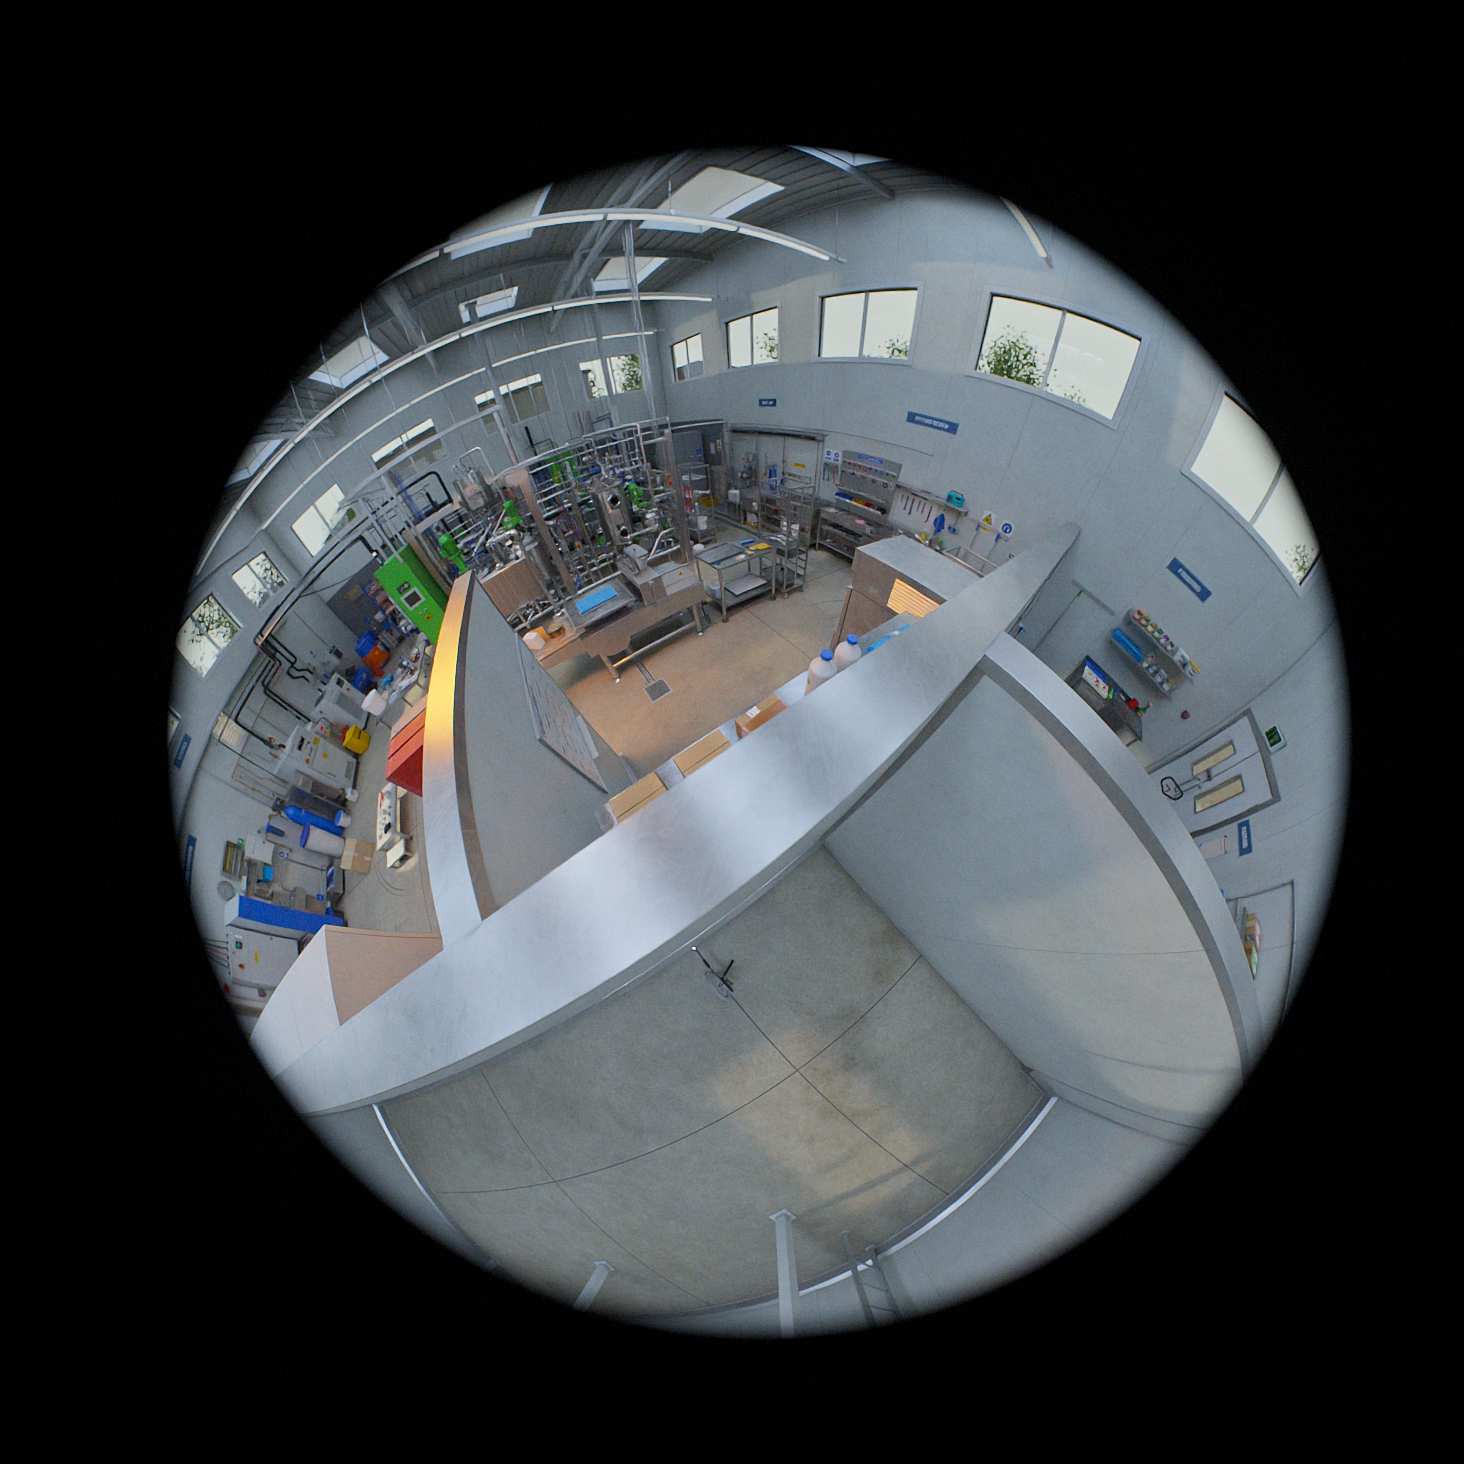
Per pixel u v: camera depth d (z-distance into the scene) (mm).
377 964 320
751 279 1663
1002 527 2674
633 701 3308
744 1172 989
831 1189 845
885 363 2081
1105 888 449
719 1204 766
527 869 480
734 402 4242
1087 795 447
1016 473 2068
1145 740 2180
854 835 1774
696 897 324
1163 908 287
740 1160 1061
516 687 991
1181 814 1337
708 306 2444
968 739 707
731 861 346
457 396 2207
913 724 443
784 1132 1218
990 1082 1222
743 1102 1378
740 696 3311
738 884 332
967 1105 1145
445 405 2170
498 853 421
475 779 468
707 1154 1086
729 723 986
